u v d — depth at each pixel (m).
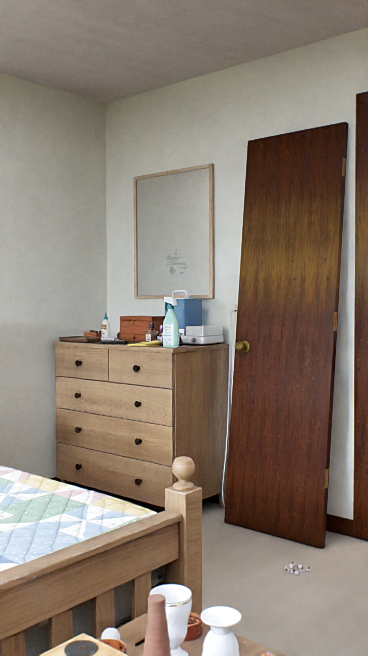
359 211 3.106
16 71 3.635
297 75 3.315
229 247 3.629
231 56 3.426
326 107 3.216
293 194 3.274
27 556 1.418
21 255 3.774
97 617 1.456
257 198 3.415
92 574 1.432
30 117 3.800
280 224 3.311
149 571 1.572
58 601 1.362
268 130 3.438
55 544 1.487
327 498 3.066
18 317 3.768
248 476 3.324
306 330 3.169
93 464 3.678
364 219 3.091
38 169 3.851
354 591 2.599
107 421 3.591
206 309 3.751
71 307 4.065
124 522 1.620
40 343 3.891
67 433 3.819
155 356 3.338
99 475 3.649
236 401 3.407
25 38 3.178
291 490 3.158
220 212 3.662
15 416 3.768
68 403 3.804
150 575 1.585
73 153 4.049
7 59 3.453
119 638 1.320
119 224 4.192
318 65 3.236
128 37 3.172
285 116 3.368
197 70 3.633
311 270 3.175
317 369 3.115
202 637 1.363
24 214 3.784
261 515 3.257
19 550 1.452
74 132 4.051
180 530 1.648
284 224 3.295
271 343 3.293
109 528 1.585
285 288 3.264
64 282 4.018
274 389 3.262
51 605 1.348
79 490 1.880
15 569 1.304
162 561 1.606
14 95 3.714
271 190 3.362
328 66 3.201
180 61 3.495
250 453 3.326
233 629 2.305
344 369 3.200
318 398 3.100
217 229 3.680
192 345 3.489
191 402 3.386
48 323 3.933
